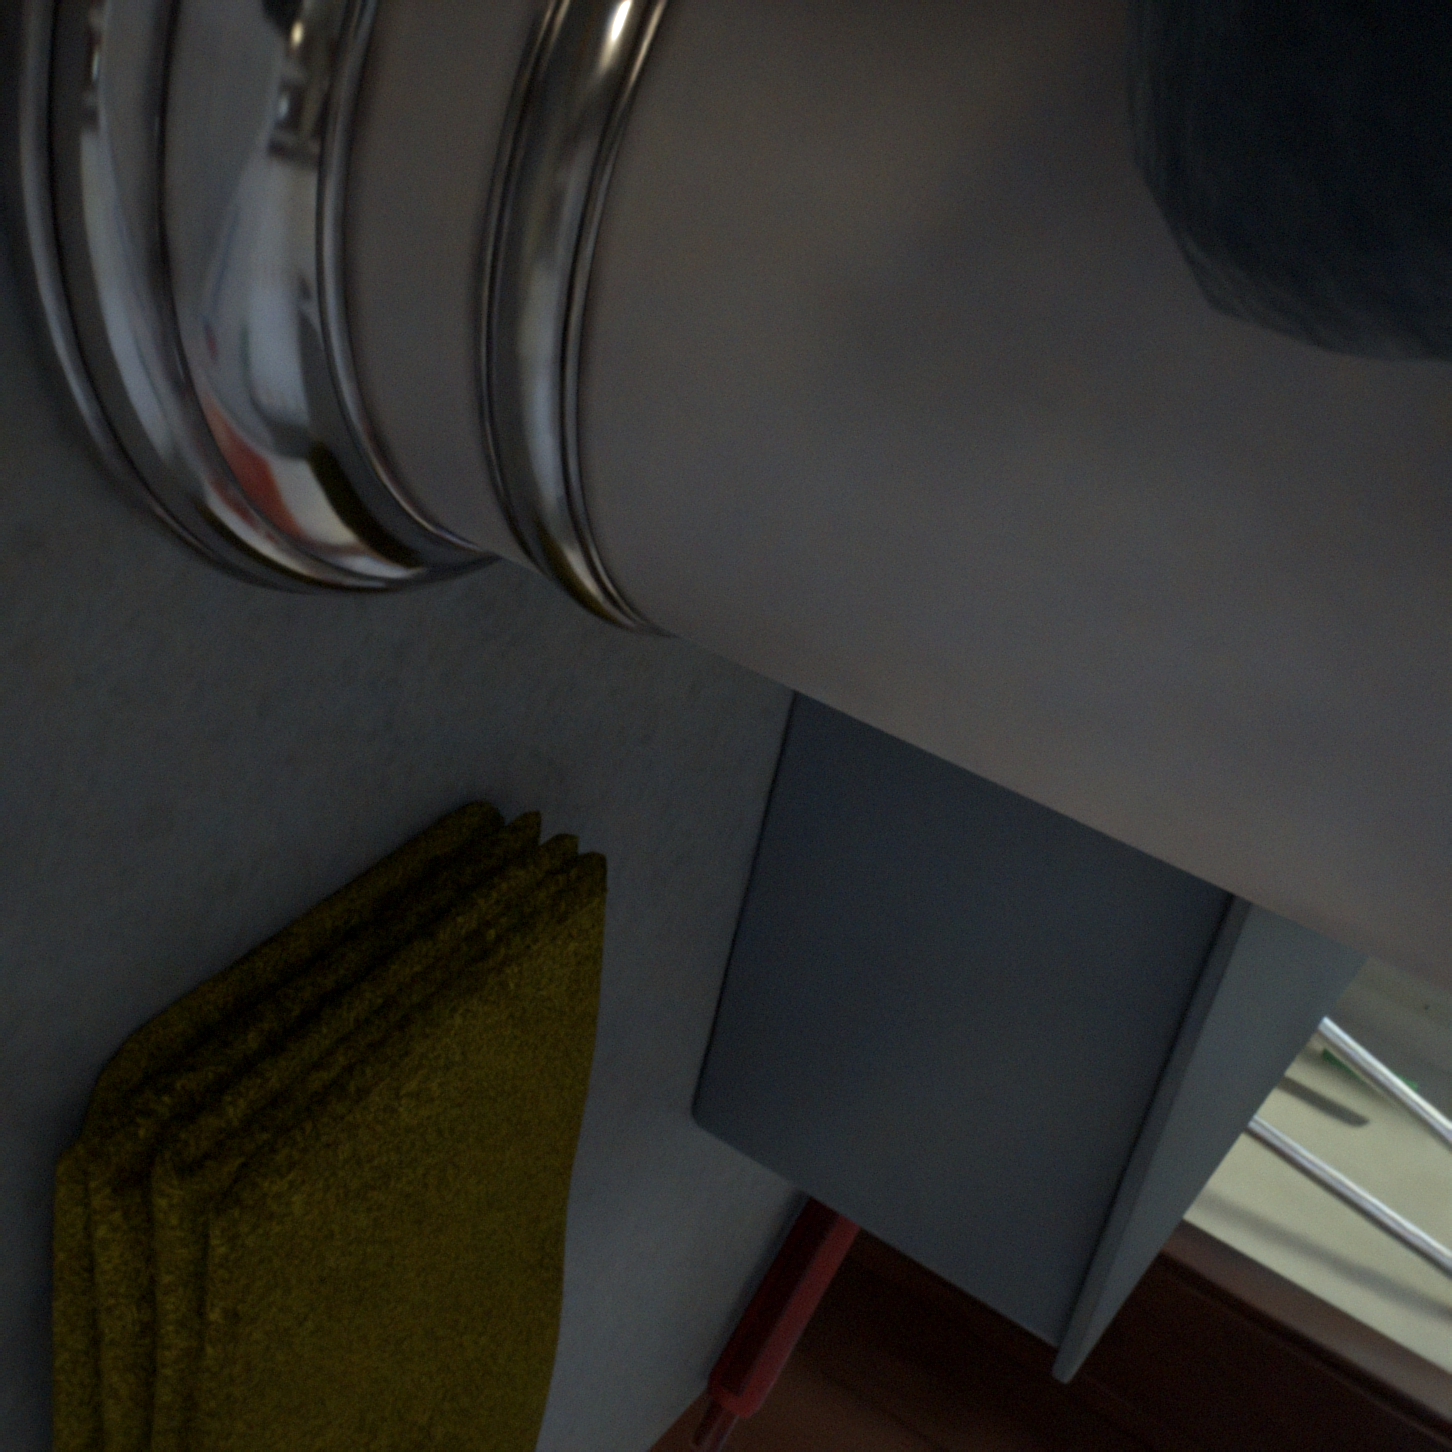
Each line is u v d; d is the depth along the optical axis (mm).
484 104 146
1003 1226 340
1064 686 142
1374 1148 2306
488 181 147
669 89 141
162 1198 204
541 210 144
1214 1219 2144
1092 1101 322
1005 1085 330
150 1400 226
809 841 333
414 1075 232
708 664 295
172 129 151
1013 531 137
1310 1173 2084
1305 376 125
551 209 144
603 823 288
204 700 202
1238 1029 334
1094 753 146
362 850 238
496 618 240
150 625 190
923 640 147
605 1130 338
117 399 164
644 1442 430
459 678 239
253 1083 213
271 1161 211
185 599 193
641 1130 352
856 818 327
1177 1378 2085
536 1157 266
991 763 157
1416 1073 2446
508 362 151
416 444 166
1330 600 128
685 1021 348
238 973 224
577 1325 367
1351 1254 2148
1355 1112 2354
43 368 167
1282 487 127
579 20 141
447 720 241
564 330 148
